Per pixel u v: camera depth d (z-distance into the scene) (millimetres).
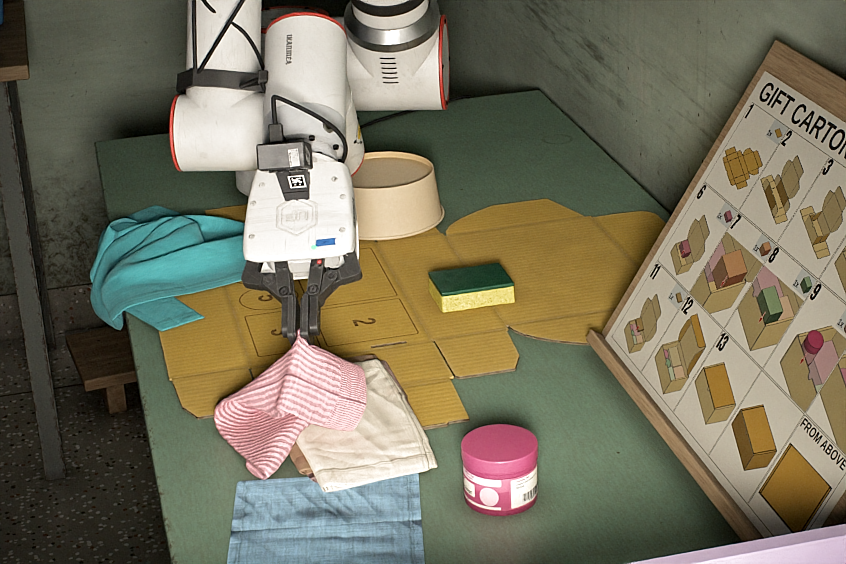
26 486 2926
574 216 1953
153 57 3344
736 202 1503
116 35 3308
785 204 1433
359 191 1901
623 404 1530
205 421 1533
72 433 3097
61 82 3316
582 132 2239
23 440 3080
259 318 1728
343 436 1467
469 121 2301
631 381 1521
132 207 2048
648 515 1354
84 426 3121
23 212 2743
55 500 2878
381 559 1309
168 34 3333
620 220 1936
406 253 1871
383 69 1964
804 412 1300
